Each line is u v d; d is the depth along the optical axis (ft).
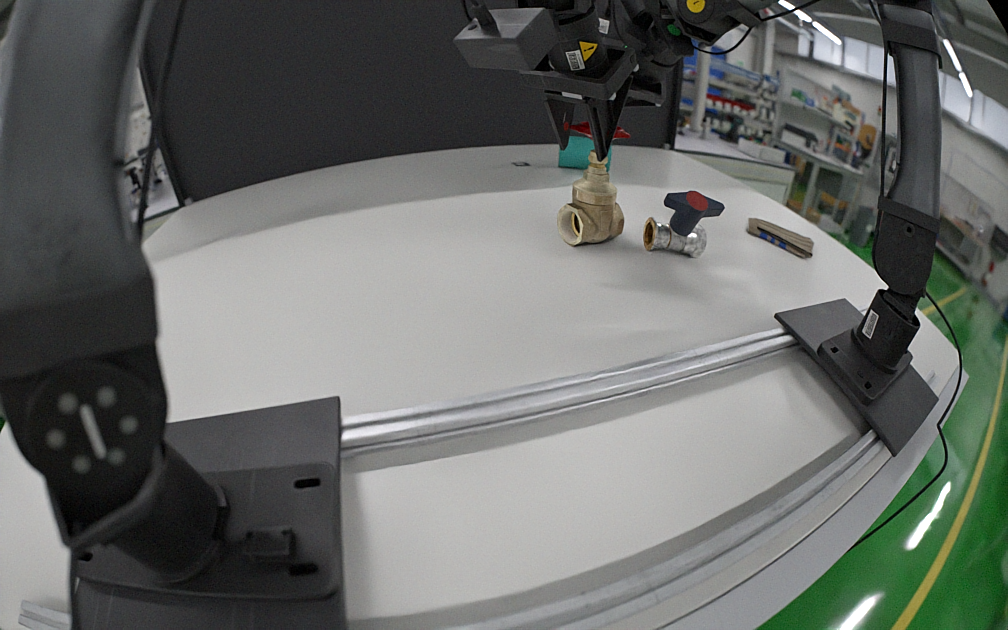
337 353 1.055
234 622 0.454
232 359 1.074
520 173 2.273
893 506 2.409
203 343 1.153
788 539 0.511
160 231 2.298
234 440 0.734
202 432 0.753
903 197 0.429
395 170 2.523
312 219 1.908
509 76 2.576
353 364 1.015
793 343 0.865
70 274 0.239
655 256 1.367
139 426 0.332
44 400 0.232
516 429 0.817
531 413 0.812
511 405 0.783
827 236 1.636
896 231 0.491
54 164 0.192
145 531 0.391
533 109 2.793
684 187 2.113
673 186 2.114
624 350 0.974
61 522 0.248
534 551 0.611
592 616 0.458
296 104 2.463
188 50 1.913
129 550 0.389
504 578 0.580
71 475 0.271
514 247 1.458
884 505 0.469
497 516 0.670
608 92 0.861
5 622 0.368
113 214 0.262
